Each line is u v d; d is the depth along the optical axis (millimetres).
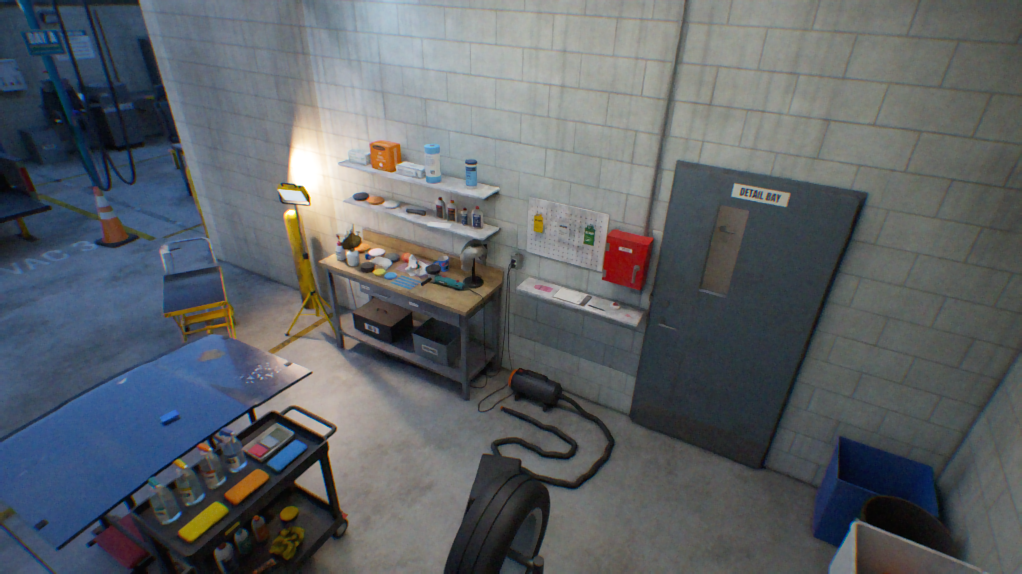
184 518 2455
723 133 3016
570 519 3434
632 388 4143
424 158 4150
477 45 3514
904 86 2535
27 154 9297
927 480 3180
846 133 2730
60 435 2810
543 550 3240
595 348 4148
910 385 3120
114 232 6550
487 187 3911
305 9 4079
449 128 3912
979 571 2275
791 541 3350
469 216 4184
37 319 5158
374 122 4237
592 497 3587
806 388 3443
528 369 4302
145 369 3281
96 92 9326
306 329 5163
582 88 3298
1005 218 2567
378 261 4427
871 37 2515
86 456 2681
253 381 3204
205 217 6086
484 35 3460
